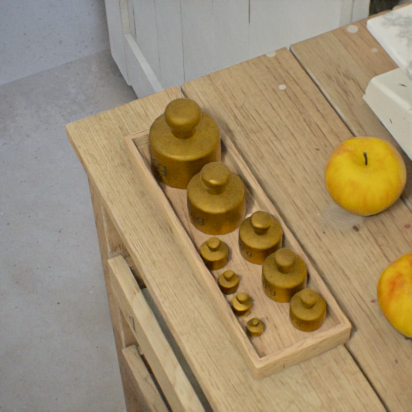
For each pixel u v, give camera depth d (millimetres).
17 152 2155
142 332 1069
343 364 862
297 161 987
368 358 865
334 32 1086
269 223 887
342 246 930
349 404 841
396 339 875
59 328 1911
